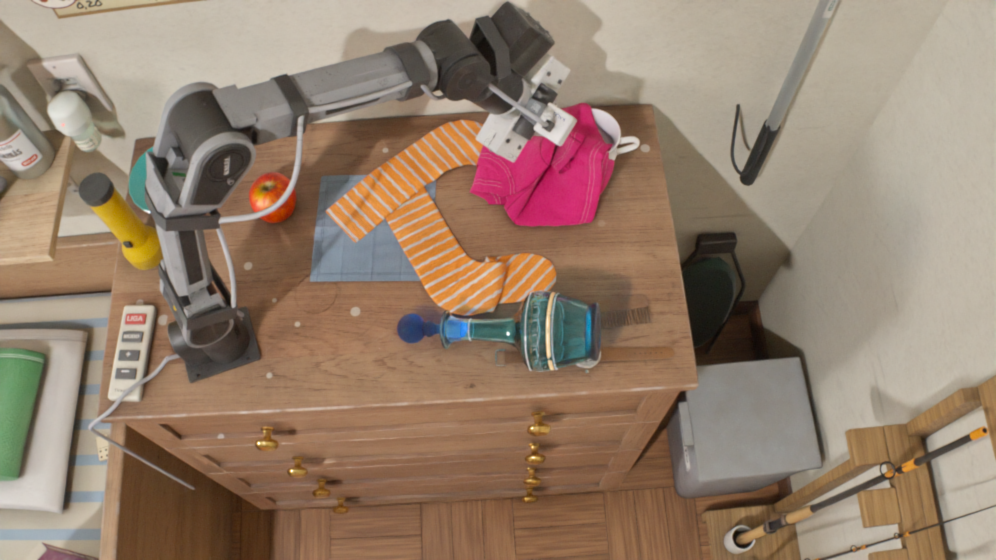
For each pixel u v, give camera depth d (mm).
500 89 933
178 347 1011
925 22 1084
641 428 1290
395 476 1540
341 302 1110
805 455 1572
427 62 836
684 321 1095
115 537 1259
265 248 1143
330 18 1030
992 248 999
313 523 1856
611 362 1073
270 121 758
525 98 972
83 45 1026
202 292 921
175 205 755
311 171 1191
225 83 1130
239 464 1372
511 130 995
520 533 1846
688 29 1090
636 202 1166
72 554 1303
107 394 1060
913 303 1221
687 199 1517
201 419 1108
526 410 1182
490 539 1841
